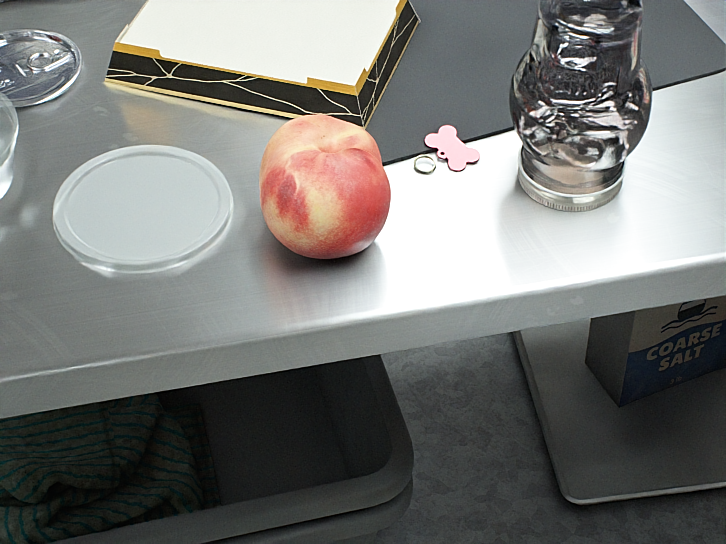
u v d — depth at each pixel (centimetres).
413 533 162.8
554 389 176.1
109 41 118.3
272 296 99.3
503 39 117.8
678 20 119.4
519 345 177.8
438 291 99.6
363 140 99.5
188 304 98.9
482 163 108.3
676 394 175.6
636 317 163.9
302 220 96.6
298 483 161.7
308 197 96.0
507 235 103.2
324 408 168.1
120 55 113.3
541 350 180.3
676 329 168.7
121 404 165.9
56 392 96.5
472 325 100.8
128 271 100.8
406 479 144.3
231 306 98.7
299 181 96.2
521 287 99.9
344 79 110.0
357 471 157.9
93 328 97.4
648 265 101.3
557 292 100.4
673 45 117.2
